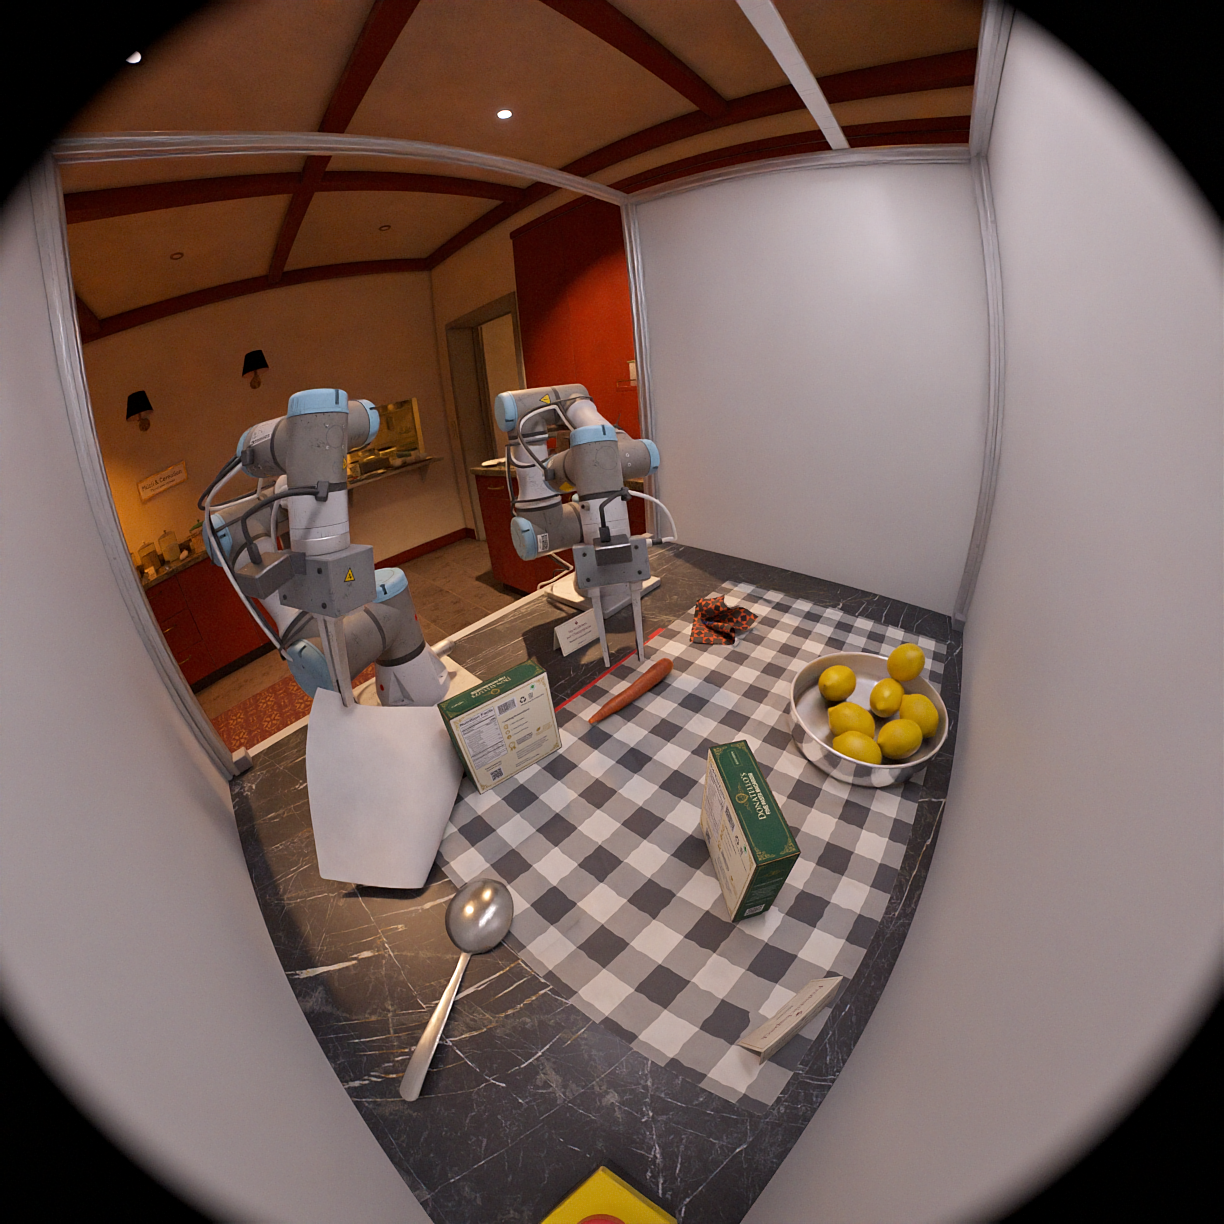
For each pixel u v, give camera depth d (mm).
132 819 169
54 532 164
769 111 883
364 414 433
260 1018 152
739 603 866
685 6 409
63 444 183
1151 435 81
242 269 1584
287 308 2168
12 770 67
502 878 391
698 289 804
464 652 791
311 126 675
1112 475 127
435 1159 117
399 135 966
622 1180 104
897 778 412
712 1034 227
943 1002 124
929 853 333
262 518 467
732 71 713
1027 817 160
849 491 806
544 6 405
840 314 636
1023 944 93
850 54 472
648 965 298
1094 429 147
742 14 412
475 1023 243
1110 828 75
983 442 553
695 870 386
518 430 626
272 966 234
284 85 418
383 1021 229
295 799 470
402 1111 151
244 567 283
